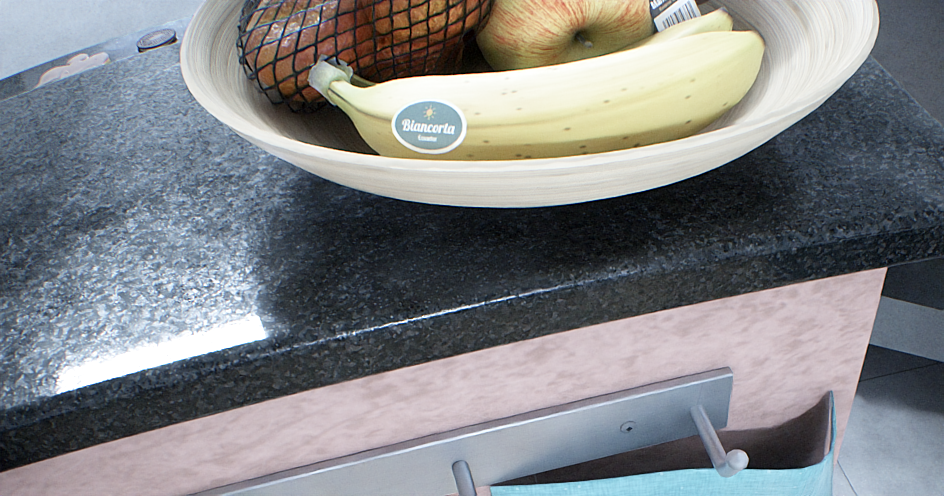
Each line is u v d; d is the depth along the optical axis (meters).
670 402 0.476
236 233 0.397
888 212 0.399
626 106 0.314
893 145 0.429
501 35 0.385
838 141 0.430
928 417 1.785
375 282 0.374
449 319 0.370
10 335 0.366
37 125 0.471
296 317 0.364
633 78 0.316
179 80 0.485
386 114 0.330
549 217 0.396
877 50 1.264
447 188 0.314
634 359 0.454
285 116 0.386
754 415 0.513
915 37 1.228
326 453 0.442
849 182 0.411
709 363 0.471
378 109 0.333
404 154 0.337
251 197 0.412
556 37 0.381
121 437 0.364
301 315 0.364
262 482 0.438
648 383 0.470
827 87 0.329
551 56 0.387
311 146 0.309
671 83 0.315
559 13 0.374
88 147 0.450
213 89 0.351
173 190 0.419
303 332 0.359
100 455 0.399
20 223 0.413
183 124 0.455
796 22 0.416
